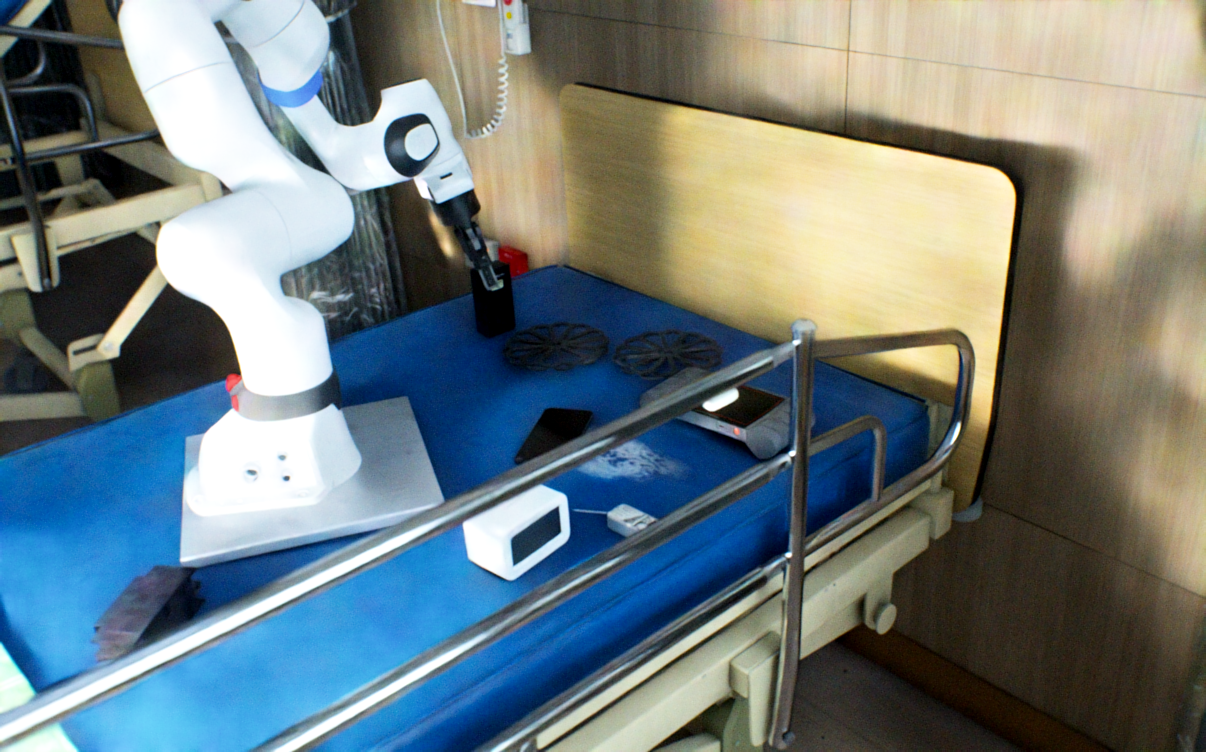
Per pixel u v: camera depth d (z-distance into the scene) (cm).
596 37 220.4
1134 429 160.8
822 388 166.8
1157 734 174.9
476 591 126.6
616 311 196.7
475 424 161.5
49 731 107.3
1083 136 152.2
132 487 149.7
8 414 268.3
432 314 199.3
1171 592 164.9
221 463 139.3
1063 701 186.8
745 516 138.3
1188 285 148.0
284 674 115.4
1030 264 164.7
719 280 198.2
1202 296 147.1
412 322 196.5
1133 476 163.3
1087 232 156.3
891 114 174.4
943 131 168.4
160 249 125.4
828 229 175.5
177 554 135.1
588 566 110.5
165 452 158.1
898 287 168.8
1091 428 166.0
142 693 113.1
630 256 215.0
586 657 123.0
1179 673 168.4
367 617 123.4
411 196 296.6
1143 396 158.0
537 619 121.8
